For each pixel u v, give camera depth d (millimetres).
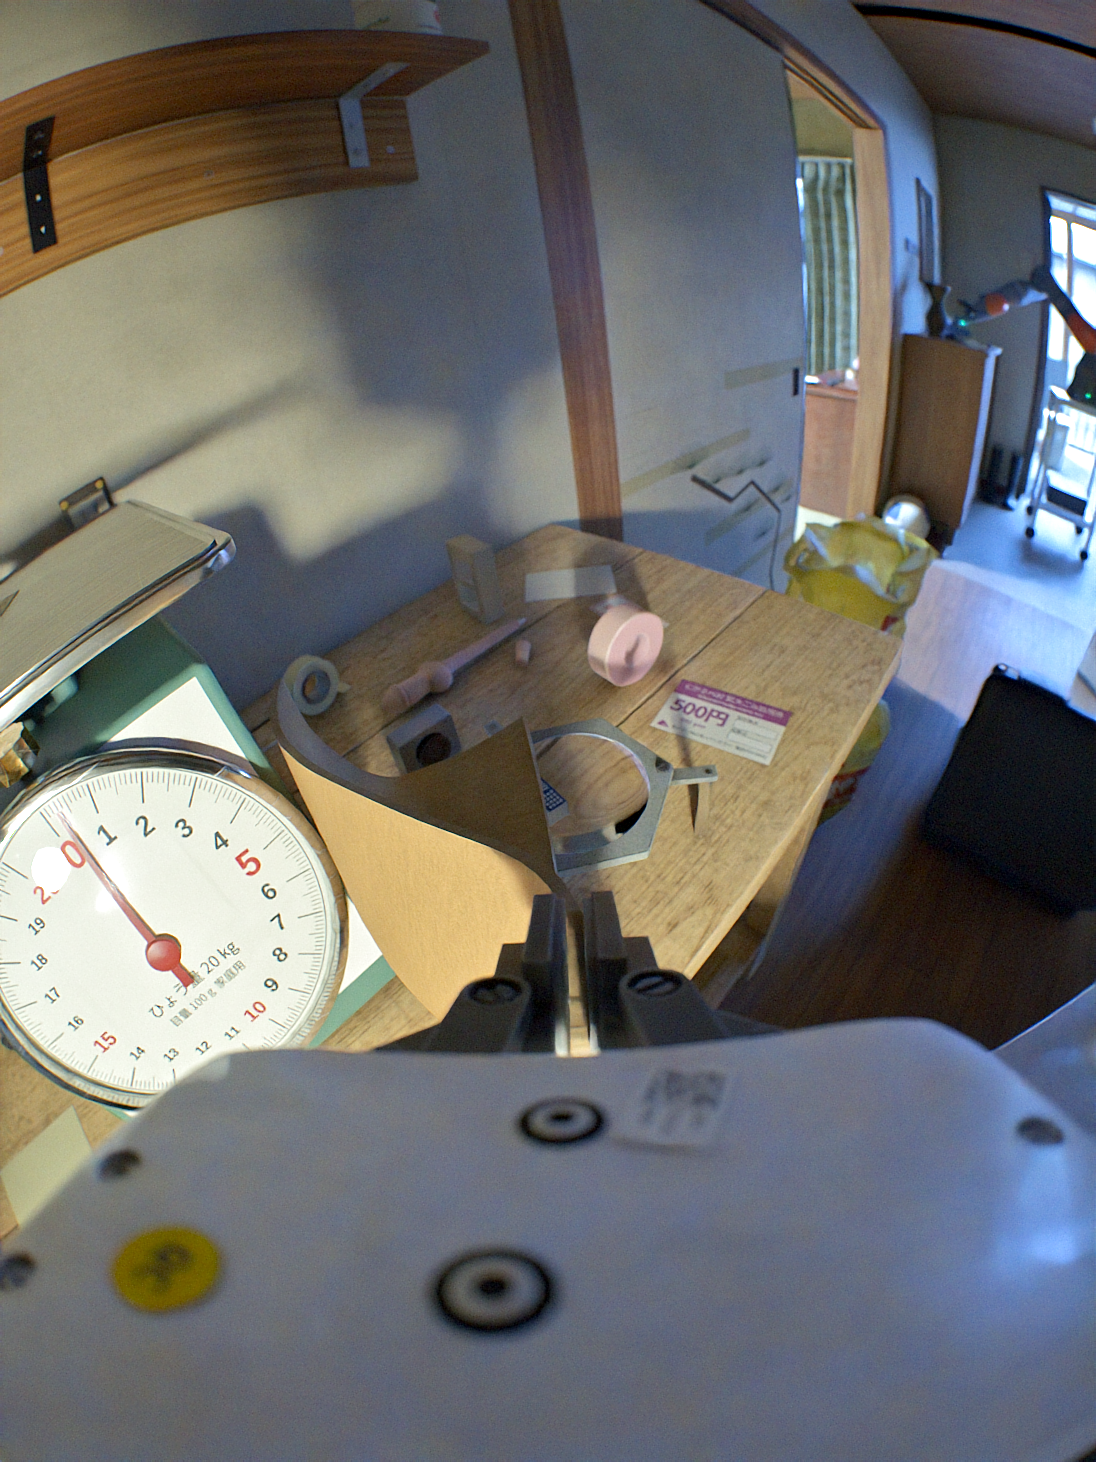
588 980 96
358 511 584
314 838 261
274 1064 55
